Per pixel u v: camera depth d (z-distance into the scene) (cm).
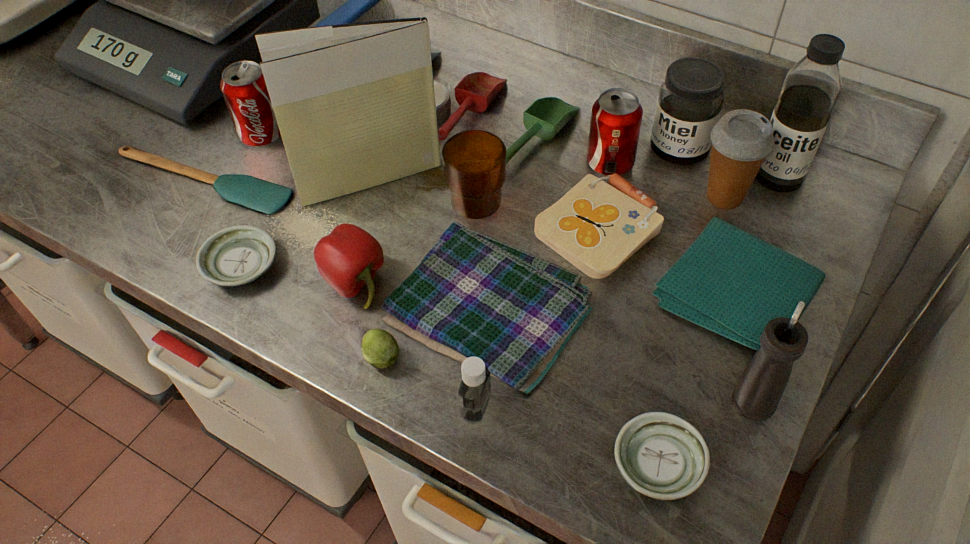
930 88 102.1
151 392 172.5
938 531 63.5
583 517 79.5
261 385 119.3
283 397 120.2
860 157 111.2
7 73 124.4
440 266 97.5
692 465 81.7
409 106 100.6
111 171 110.7
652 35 115.3
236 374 123.7
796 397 87.7
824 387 154.5
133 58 117.8
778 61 108.6
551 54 126.3
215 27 114.5
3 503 173.0
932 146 107.4
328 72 92.0
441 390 88.6
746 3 107.2
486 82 121.8
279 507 171.9
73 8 135.3
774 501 80.4
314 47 91.2
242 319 94.9
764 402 83.0
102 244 102.4
